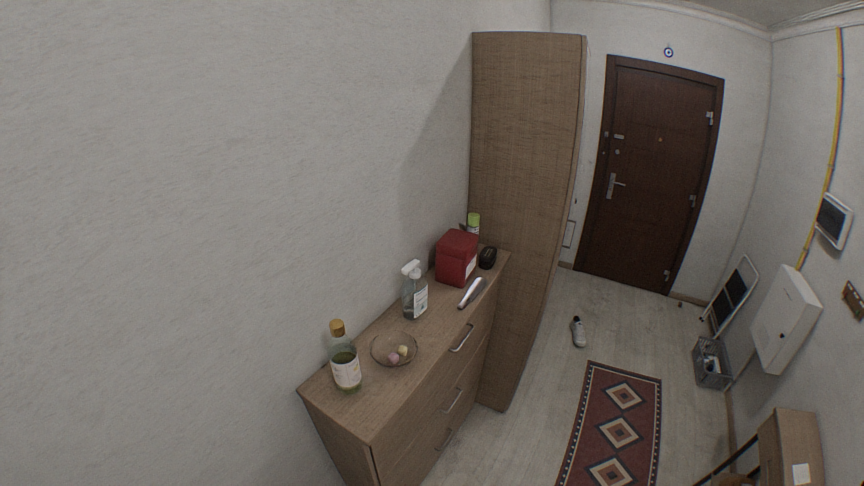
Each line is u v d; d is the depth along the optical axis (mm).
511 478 1254
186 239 399
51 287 226
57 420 207
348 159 656
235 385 515
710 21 1326
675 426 1225
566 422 1513
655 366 1717
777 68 979
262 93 449
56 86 191
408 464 925
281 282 576
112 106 264
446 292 995
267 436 607
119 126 280
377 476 725
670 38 1644
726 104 1521
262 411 584
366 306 842
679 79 1742
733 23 1168
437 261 1014
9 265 170
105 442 275
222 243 453
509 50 949
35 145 186
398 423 712
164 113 328
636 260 2517
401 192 857
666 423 1273
